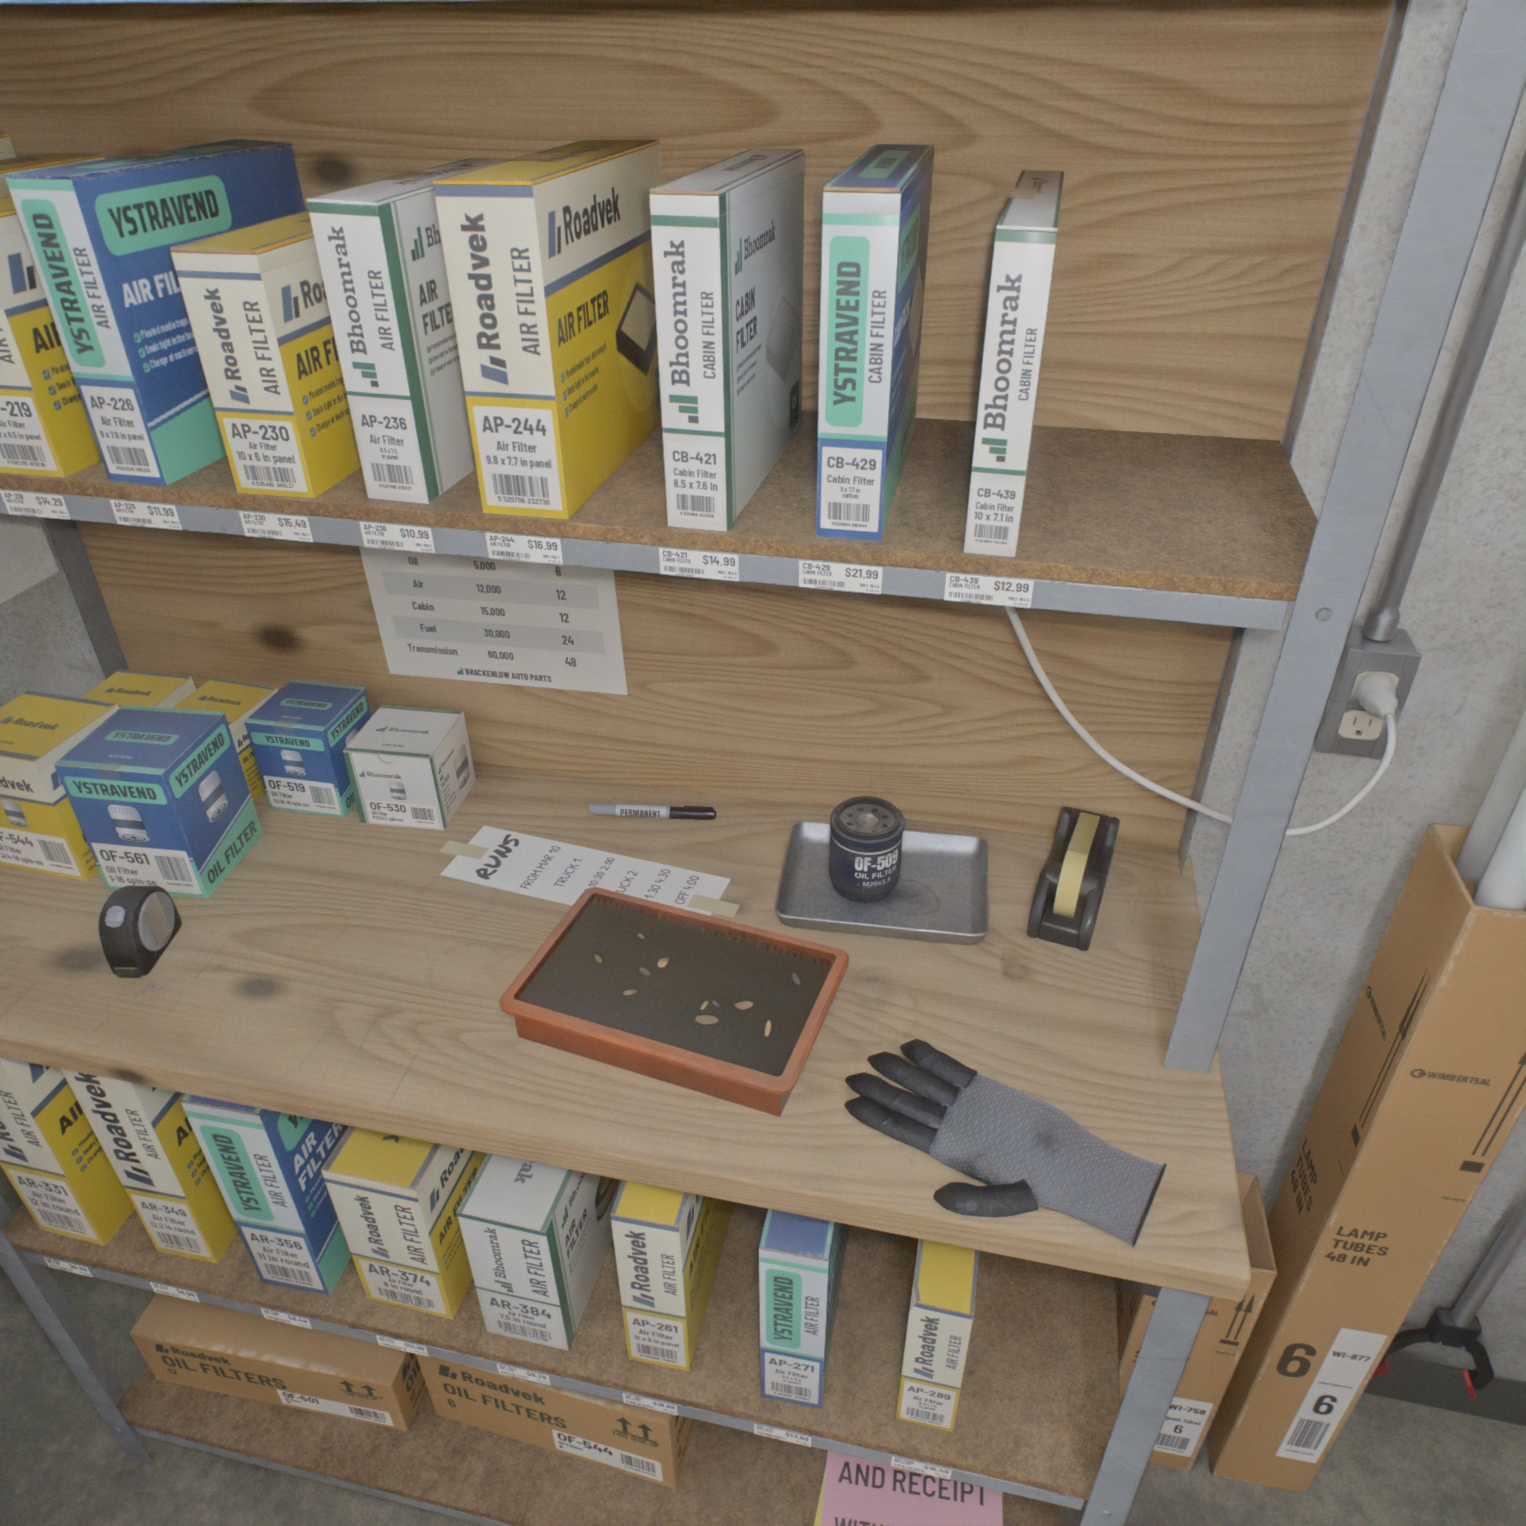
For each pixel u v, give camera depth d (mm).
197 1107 1030
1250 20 770
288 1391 1436
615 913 1023
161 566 1240
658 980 948
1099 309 890
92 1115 1093
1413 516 902
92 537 1239
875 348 676
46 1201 1203
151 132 979
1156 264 863
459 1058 932
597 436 813
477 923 1069
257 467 808
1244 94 793
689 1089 903
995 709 1107
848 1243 1228
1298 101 788
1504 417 874
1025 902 1091
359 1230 1102
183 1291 1202
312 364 793
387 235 711
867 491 726
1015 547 716
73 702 1132
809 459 879
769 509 792
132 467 833
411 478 795
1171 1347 863
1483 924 940
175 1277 1198
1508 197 798
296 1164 1088
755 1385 1101
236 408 785
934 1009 975
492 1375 1345
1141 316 886
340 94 927
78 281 759
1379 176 808
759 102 863
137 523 853
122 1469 1503
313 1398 1433
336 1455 1414
